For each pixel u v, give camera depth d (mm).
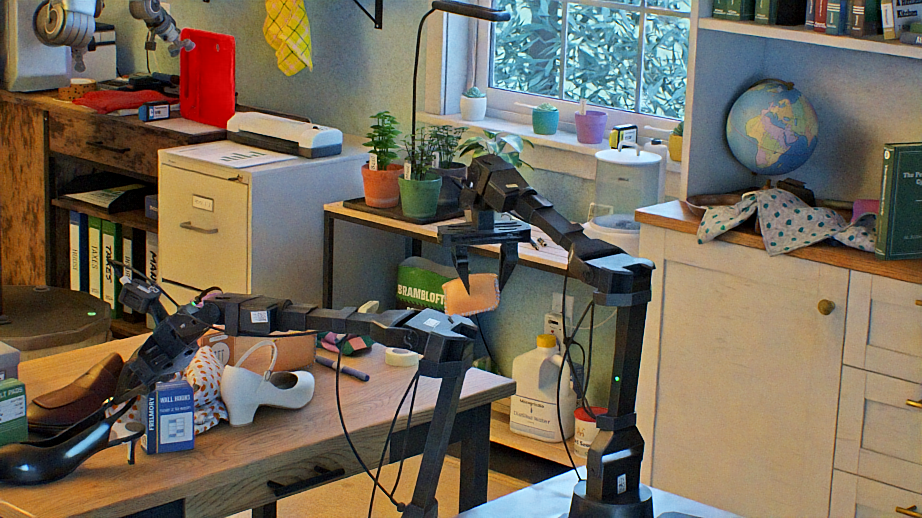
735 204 4162
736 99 4529
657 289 4365
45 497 2667
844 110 4455
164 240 5300
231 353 3159
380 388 3193
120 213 5729
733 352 4259
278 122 5307
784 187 4285
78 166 5940
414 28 5372
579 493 3032
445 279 5197
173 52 5407
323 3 5601
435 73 5322
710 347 4300
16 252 6042
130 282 2748
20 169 5959
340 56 5587
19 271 6047
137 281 2761
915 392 3954
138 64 6221
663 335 4384
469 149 4960
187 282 5260
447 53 5303
